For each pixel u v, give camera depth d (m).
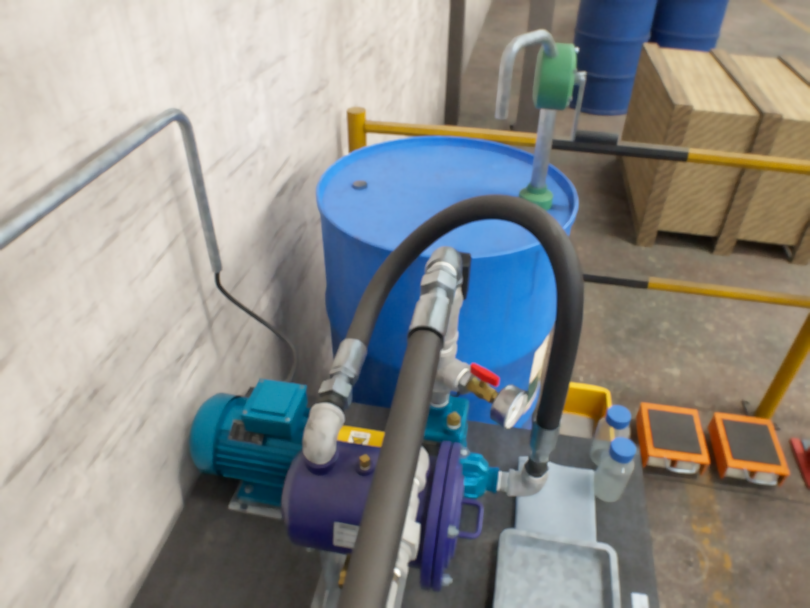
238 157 1.177
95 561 0.866
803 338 1.919
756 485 1.952
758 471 1.888
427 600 0.963
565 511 1.089
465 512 1.094
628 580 0.989
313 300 1.795
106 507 0.880
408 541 0.620
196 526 1.065
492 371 1.306
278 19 1.275
